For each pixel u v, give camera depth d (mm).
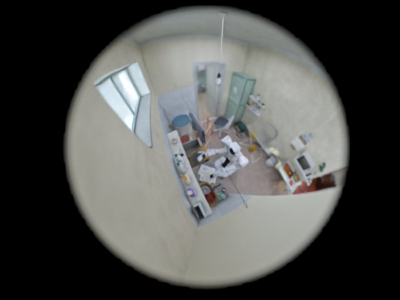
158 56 995
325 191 127
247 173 2426
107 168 153
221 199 1359
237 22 310
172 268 106
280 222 214
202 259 193
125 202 166
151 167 463
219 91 2505
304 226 104
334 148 562
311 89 695
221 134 3130
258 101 2030
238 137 3074
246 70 1872
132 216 159
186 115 2465
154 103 1183
